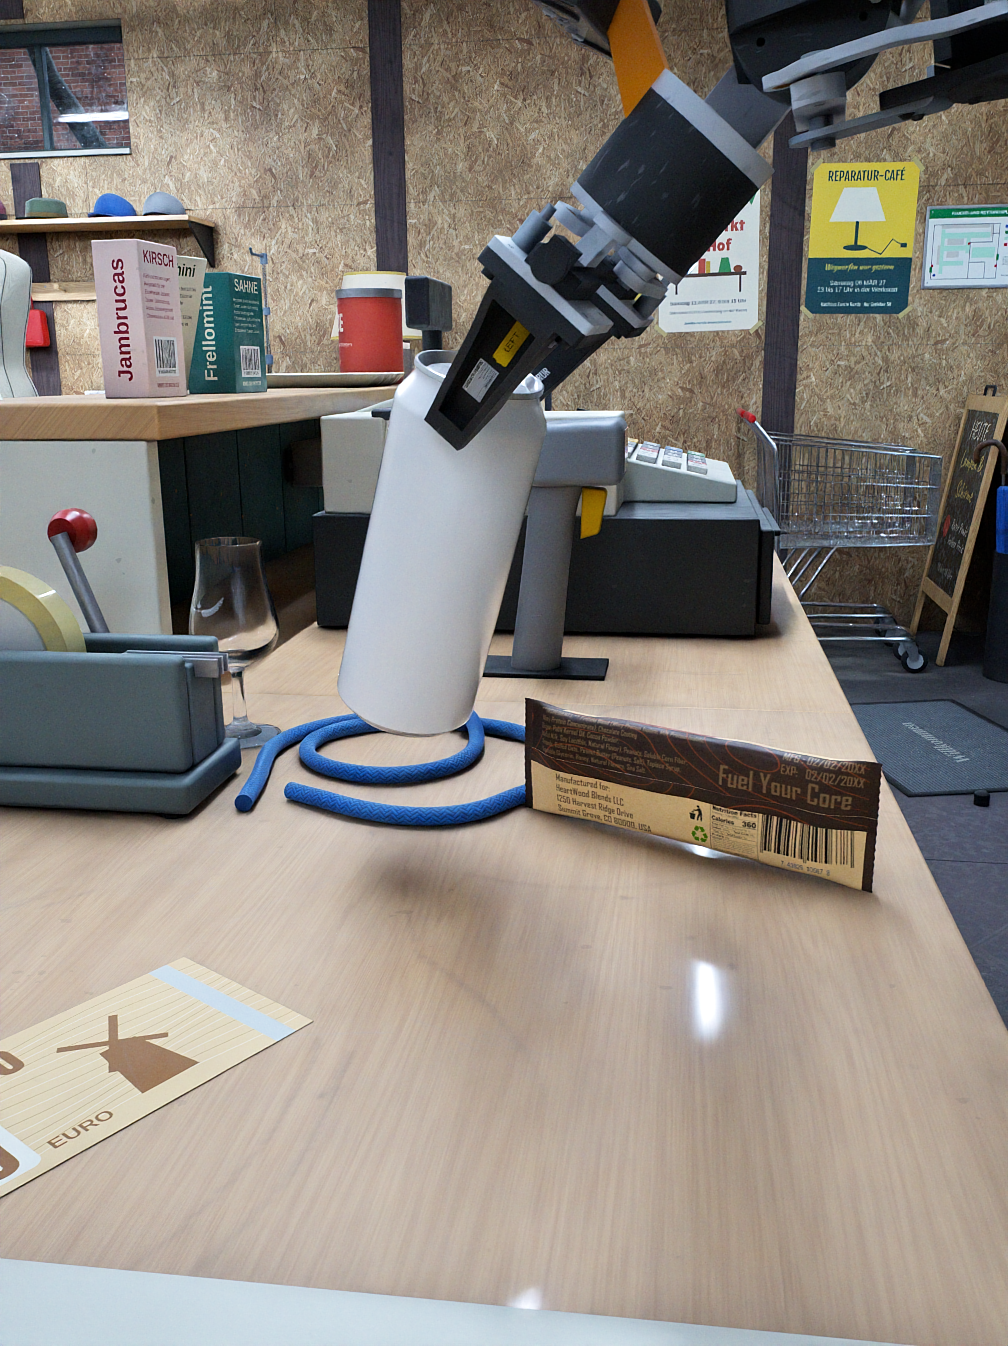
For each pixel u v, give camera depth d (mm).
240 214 5230
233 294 995
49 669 613
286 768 694
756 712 797
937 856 2824
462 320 5198
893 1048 403
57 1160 349
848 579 5222
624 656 955
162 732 612
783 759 528
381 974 456
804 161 4827
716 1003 432
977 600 5160
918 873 542
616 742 576
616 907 510
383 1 4919
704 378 5103
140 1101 377
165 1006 433
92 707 615
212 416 827
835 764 515
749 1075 388
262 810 627
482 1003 434
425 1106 374
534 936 485
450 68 4949
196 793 620
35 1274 286
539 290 399
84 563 775
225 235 5263
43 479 765
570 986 445
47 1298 279
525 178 5012
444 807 601
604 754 580
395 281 4887
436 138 5027
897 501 5108
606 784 583
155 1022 422
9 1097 379
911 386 4984
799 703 817
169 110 5166
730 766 542
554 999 436
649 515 1008
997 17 359
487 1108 372
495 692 853
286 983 450
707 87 4819
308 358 5343
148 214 5079
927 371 4960
